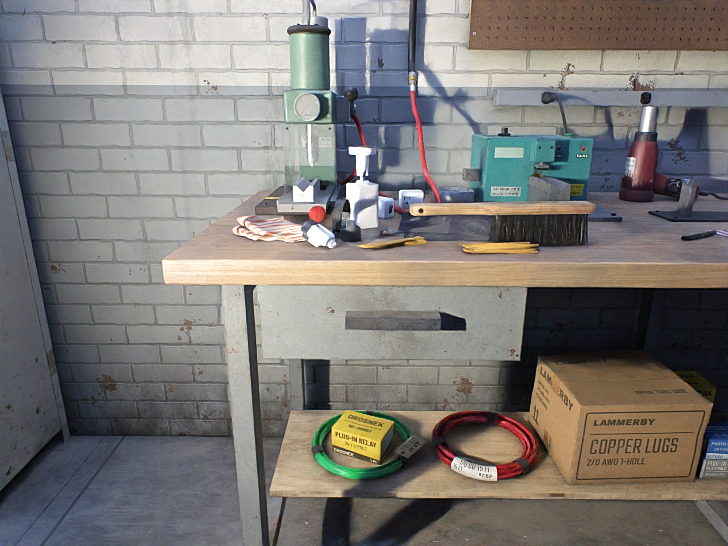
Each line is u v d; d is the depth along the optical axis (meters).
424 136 1.515
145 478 1.624
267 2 1.409
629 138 1.513
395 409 1.797
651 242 0.933
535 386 1.548
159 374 1.760
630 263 0.809
